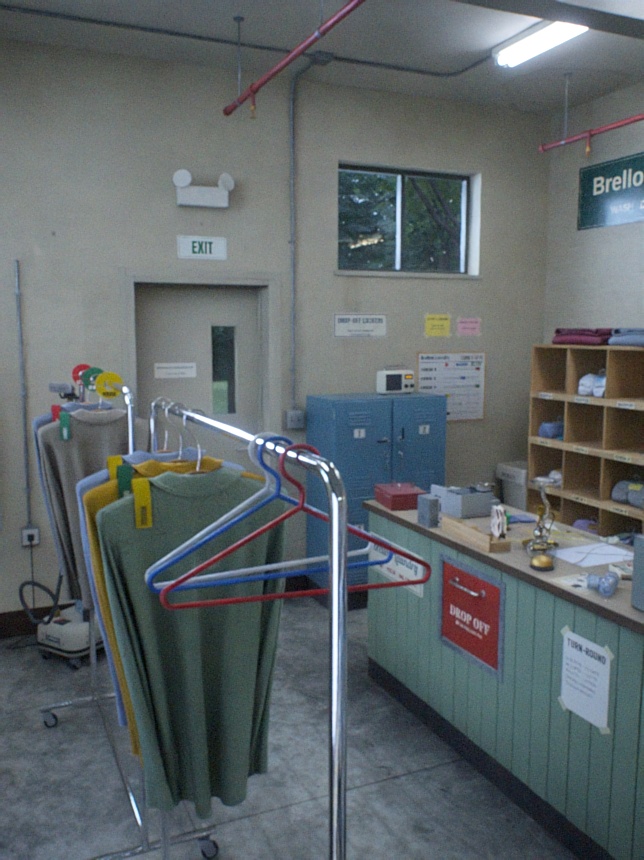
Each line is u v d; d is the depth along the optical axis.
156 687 1.636
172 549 1.632
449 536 3.223
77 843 2.699
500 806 2.908
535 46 3.956
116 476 1.772
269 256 4.841
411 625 3.561
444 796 2.971
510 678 2.902
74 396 3.919
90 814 2.861
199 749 1.691
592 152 5.235
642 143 4.848
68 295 4.386
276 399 4.964
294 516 5.130
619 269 5.075
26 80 4.166
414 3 3.667
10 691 3.833
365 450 4.777
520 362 5.728
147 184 4.488
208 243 4.672
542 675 2.732
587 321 5.364
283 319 4.929
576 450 4.891
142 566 1.613
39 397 4.389
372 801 2.939
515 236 5.573
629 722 2.369
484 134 5.365
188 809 2.890
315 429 4.933
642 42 4.166
